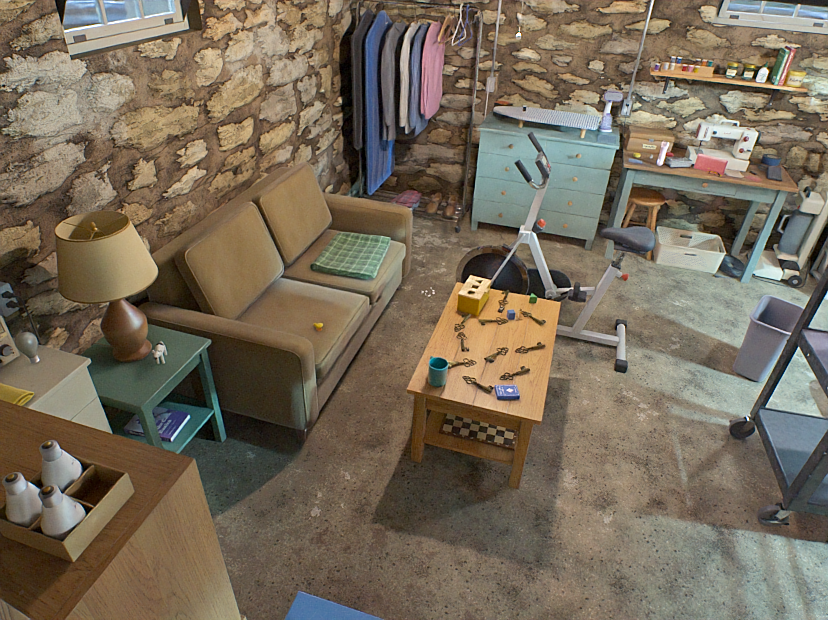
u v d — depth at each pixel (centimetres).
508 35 410.6
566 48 403.0
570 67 411.3
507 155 406.7
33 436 101.2
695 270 412.4
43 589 78.3
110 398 198.5
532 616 198.2
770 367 301.0
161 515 92.3
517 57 417.7
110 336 205.9
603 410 286.5
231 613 126.0
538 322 267.7
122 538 85.5
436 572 210.5
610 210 459.9
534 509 235.5
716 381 309.1
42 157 192.2
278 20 318.9
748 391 303.2
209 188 289.3
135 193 240.2
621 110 409.7
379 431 268.1
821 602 206.1
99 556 82.9
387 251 328.2
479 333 259.9
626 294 380.4
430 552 217.2
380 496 237.6
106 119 216.4
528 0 394.1
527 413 218.1
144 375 208.9
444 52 430.5
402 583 206.4
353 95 399.6
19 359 177.5
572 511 235.4
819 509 219.2
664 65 377.0
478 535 224.2
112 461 97.5
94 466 91.5
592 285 388.2
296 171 316.4
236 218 264.9
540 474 250.9
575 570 213.4
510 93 433.3
